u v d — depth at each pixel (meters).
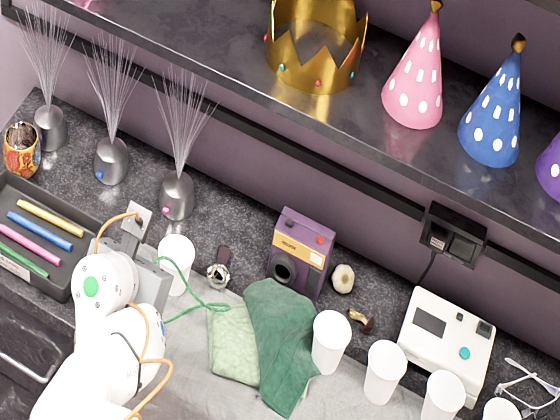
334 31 1.632
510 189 1.424
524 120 1.518
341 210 1.924
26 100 2.198
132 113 2.103
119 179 2.044
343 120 1.500
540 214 1.396
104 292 1.352
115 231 1.974
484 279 1.814
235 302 1.875
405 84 1.478
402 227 1.860
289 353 1.750
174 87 1.975
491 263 1.784
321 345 1.728
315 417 1.725
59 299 1.855
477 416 1.734
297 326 1.749
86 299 1.360
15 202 2.006
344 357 1.804
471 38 1.558
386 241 1.902
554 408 1.747
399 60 1.594
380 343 1.728
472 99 1.543
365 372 1.785
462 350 1.731
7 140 2.035
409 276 1.918
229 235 1.977
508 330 1.848
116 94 1.973
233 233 1.981
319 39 1.617
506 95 1.401
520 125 1.511
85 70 2.109
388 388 1.701
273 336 1.734
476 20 1.535
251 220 2.004
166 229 1.982
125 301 1.429
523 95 1.555
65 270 1.904
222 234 1.978
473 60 1.577
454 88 1.557
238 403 1.738
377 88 1.549
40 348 1.958
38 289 1.880
